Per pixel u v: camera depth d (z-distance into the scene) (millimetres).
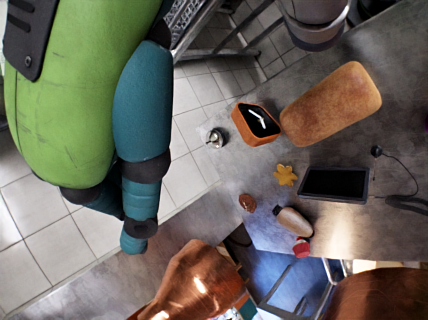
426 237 342
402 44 266
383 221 428
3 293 374
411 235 373
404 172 354
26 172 520
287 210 624
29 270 449
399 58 281
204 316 298
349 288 143
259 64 1529
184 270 327
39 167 51
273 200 712
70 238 565
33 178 532
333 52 377
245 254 2943
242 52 1293
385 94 332
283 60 1370
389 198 398
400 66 286
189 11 710
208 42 1231
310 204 598
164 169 74
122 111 50
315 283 2058
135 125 54
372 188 428
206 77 1136
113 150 59
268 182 696
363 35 313
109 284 514
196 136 996
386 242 435
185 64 1064
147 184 74
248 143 517
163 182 837
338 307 136
